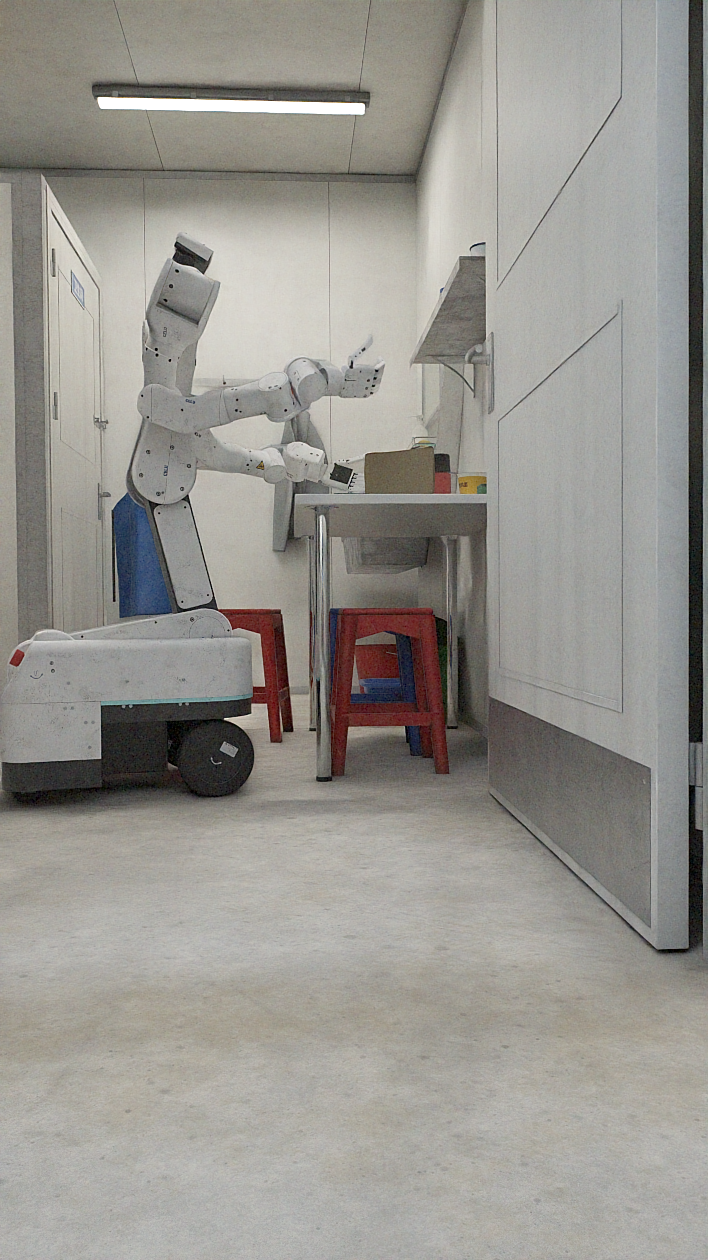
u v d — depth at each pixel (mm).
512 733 2120
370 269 5212
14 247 3889
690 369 1658
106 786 2552
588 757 1575
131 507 5097
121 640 2358
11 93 4361
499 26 2191
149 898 1563
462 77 3793
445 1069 978
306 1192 774
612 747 1460
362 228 5205
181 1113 897
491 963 1267
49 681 2254
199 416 2384
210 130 4713
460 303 2956
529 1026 1076
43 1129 871
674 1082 948
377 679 4509
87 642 2292
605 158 1467
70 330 4392
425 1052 1015
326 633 2590
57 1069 984
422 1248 705
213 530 5193
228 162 5052
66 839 1968
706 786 1264
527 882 1637
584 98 1568
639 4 1320
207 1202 762
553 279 1762
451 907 1504
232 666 2397
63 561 4217
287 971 1245
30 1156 828
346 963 1271
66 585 4269
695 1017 1096
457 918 1451
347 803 2307
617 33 1401
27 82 4271
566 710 1703
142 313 5145
